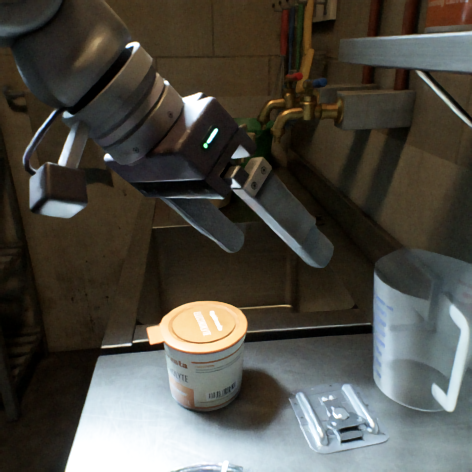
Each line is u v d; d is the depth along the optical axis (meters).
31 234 1.968
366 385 0.698
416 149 0.893
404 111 0.896
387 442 0.602
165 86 0.295
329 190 1.380
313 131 1.592
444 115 0.796
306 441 0.602
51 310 2.118
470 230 0.739
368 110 0.886
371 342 0.797
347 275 1.026
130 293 0.960
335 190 1.335
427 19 0.516
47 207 0.251
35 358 2.164
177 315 0.678
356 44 0.548
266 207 0.298
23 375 2.057
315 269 1.193
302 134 1.744
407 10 0.850
